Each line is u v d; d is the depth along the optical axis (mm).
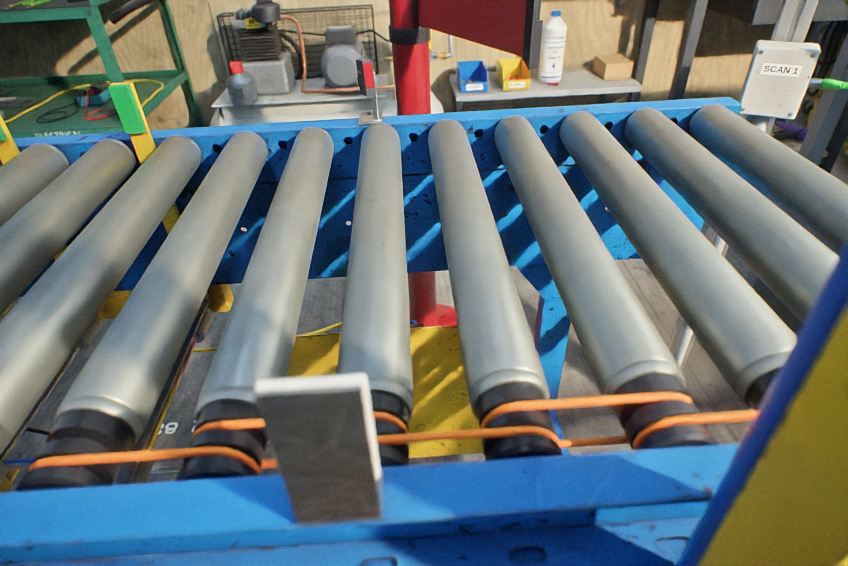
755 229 444
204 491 265
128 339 353
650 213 462
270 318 369
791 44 765
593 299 372
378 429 289
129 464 576
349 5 1994
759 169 553
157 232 749
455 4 892
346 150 690
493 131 684
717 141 623
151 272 415
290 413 200
